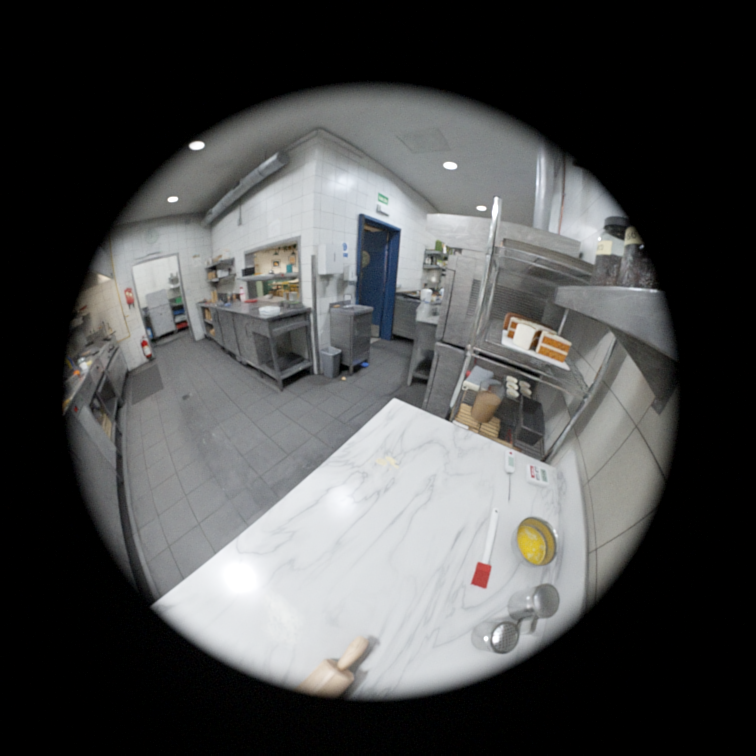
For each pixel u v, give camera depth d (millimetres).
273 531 364
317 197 1516
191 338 4005
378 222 2318
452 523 404
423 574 310
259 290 6458
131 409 1702
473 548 348
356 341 2469
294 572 298
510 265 726
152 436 1448
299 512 413
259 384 2416
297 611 233
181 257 2724
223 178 1587
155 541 714
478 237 899
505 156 1069
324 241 1872
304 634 197
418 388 2542
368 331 2604
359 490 479
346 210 1875
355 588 285
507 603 229
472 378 980
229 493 1194
